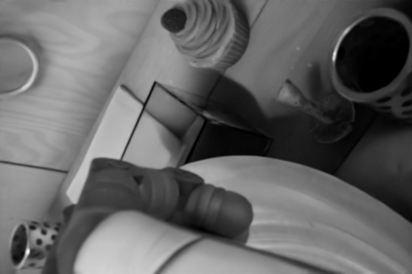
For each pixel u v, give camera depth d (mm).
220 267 72
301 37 396
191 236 80
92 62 566
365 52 312
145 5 557
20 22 499
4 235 650
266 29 426
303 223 257
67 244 84
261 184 236
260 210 272
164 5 547
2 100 539
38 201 645
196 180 134
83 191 103
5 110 547
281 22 414
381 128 330
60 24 521
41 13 504
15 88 538
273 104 403
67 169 638
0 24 491
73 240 83
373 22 289
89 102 595
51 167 624
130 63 576
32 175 616
